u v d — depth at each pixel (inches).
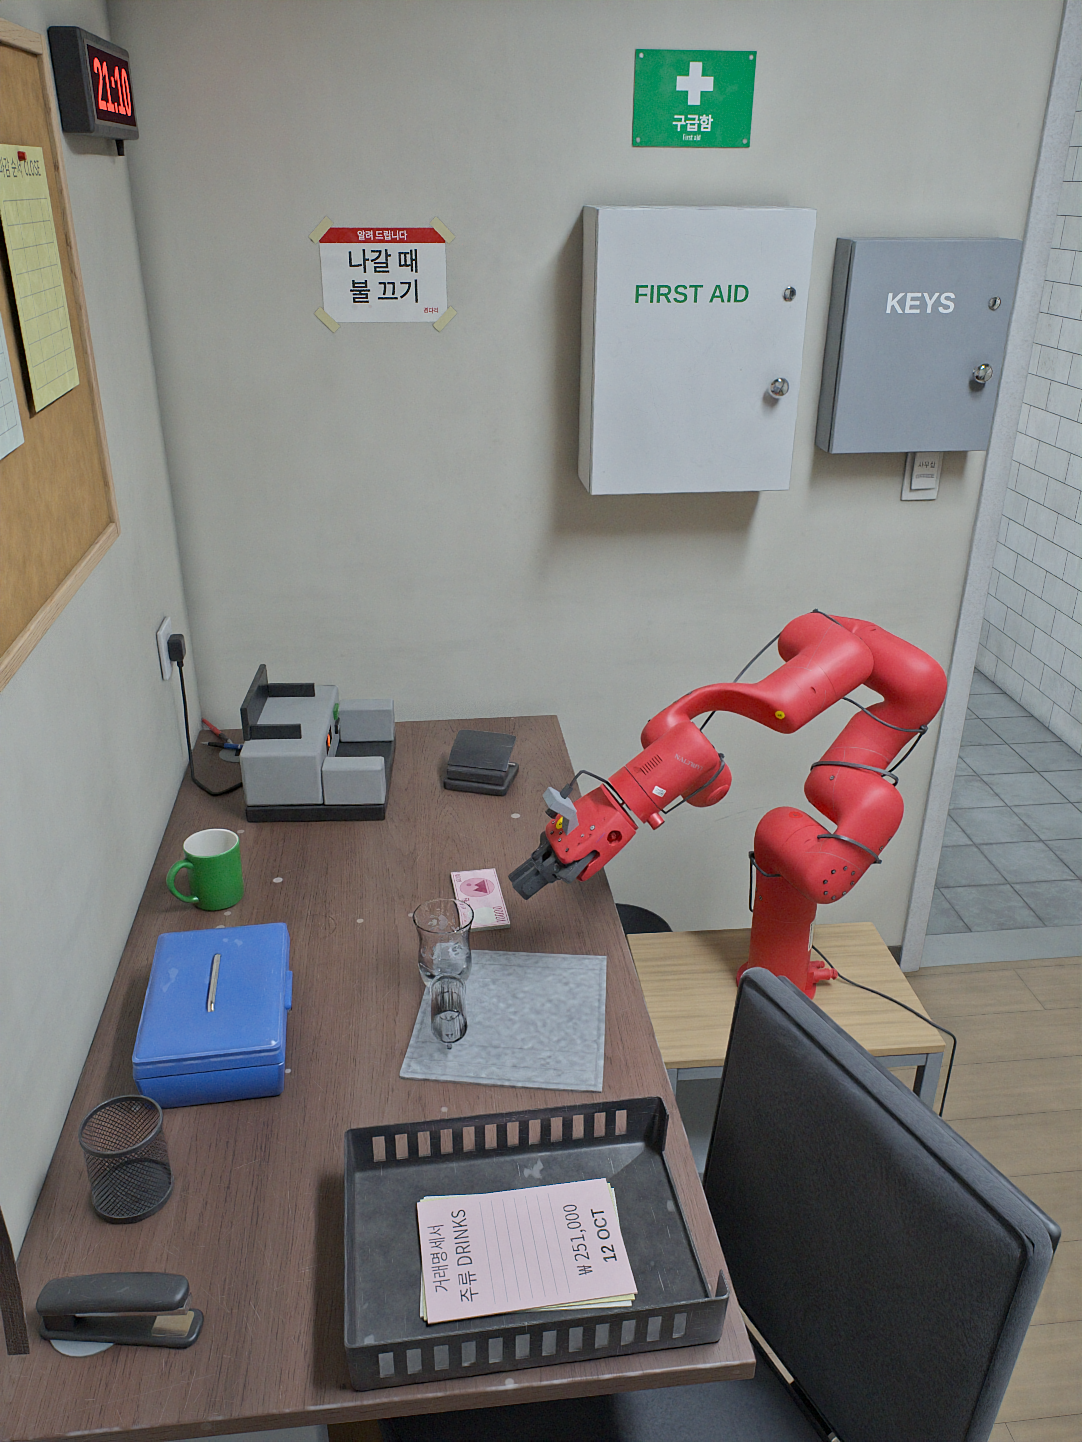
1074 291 144.64
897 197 78.39
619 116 74.31
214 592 84.70
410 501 83.48
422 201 75.11
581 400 80.83
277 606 85.71
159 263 74.89
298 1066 54.54
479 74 72.38
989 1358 40.40
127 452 68.82
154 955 57.34
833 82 74.89
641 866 99.43
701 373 76.11
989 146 77.66
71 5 60.84
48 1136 49.25
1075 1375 71.15
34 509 49.28
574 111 73.88
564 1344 40.36
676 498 85.69
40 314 49.97
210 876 64.84
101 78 59.84
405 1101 52.52
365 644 87.80
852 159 77.03
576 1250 44.81
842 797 64.27
